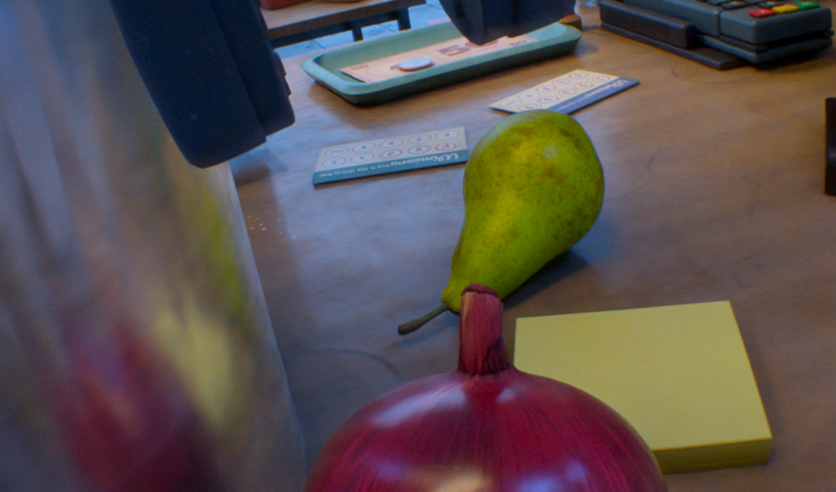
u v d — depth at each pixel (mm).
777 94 506
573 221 342
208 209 194
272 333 243
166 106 75
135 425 166
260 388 216
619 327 296
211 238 194
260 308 229
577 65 610
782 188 392
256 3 73
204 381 186
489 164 345
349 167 492
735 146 443
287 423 236
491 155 345
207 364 188
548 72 604
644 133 477
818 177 396
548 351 291
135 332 165
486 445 157
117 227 159
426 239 402
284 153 538
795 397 261
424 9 5270
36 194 140
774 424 252
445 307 328
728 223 370
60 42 141
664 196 403
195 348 183
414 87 595
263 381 219
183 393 179
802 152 424
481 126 525
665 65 584
